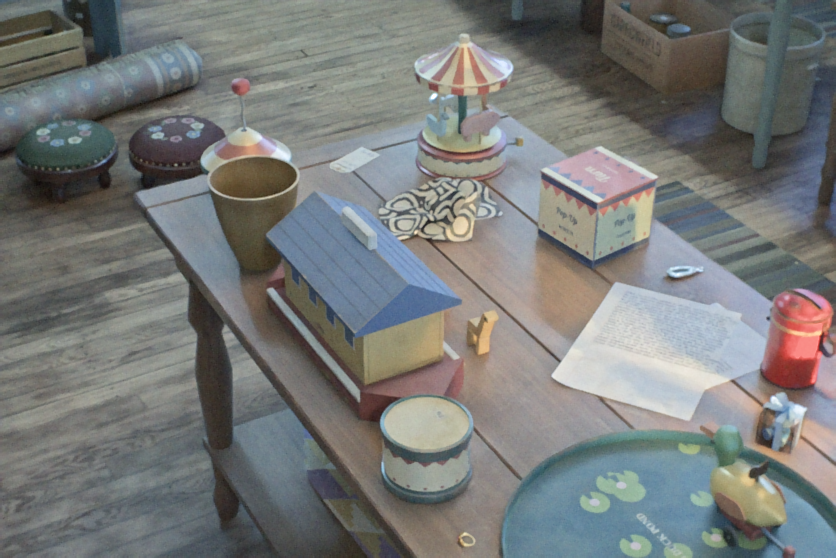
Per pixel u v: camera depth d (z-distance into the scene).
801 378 1.922
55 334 3.364
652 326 2.065
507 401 1.911
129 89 4.372
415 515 1.713
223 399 2.611
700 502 1.726
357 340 1.859
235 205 2.095
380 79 4.657
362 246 1.901
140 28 5.046
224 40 4.949
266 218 2.114
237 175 2.210
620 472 1.776
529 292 2.149
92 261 3.655
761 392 1.928
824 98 4.524
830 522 1.695
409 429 1.723
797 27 4.334
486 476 1.776
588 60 4.792
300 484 2.594
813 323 1.864
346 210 1.929
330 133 4.306
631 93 4.559
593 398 1.916
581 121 4.378
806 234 3.773
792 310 1.875
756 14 4.344
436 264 2.219
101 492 2.870
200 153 3.868
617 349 2.014
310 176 2.477
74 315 3.436
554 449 1.822
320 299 1.888
